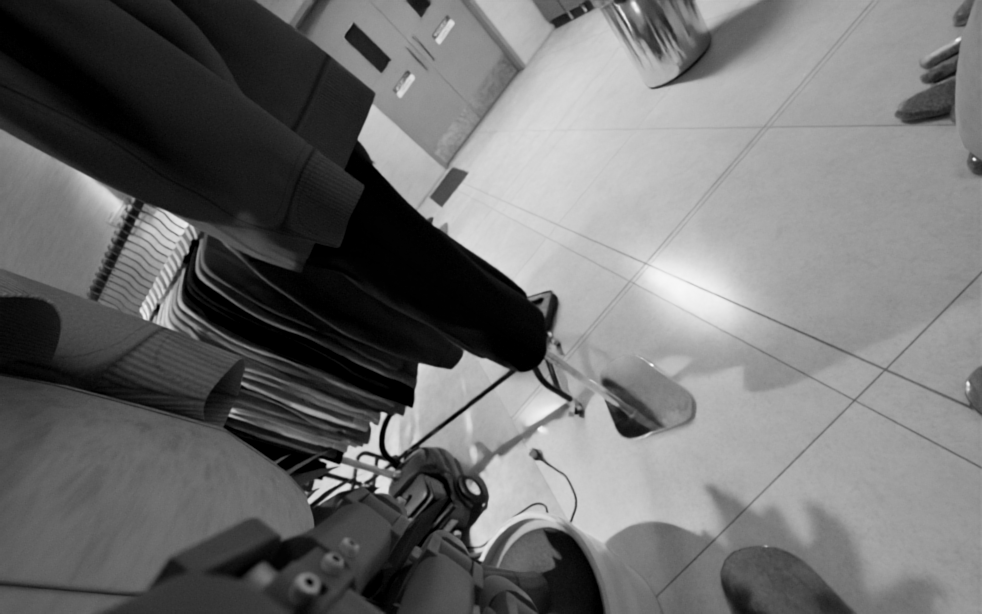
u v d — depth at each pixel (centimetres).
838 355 92.4
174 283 93.5
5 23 32.1
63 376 21.2
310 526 20.6
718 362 112.6
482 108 487.3
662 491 105.4
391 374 105.1
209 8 40.8
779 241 118.2
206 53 37.2
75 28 30.5
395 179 472.7
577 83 314.0
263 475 20.6
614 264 167.6
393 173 469.0
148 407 21.9
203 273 81.7
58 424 15.1
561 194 235.5
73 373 21.4
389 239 53.4
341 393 106.5
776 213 123.8
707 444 103.3
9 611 9.6
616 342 144.3
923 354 81.5
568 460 132.6
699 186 154.8
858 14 141.1
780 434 92.6
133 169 37.3
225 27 41.7
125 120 37.6
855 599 70.9
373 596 55.3
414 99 456.2
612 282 162.7
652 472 110.0
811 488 83.5
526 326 72.4
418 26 427.2
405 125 464.6
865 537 74.0
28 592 10.1
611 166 210.6
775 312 108.2
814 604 73.3
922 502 71.1
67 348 21.5
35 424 14.5
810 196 118.4
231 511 16.5
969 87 24.5
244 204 40.8
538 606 79.8
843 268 101.3
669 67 203.4
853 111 122.5
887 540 71.8
